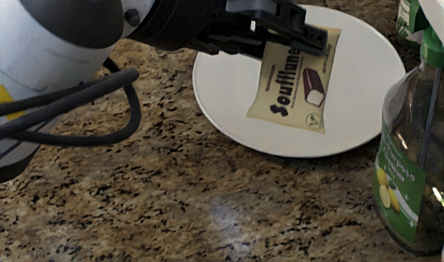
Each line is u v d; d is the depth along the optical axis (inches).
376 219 46.09
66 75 32.89
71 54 32.37
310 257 44.96
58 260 44.85
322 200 46.67
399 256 44.99
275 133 48.36
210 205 46.51
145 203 46.56
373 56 50.98
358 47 51.39
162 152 48.21
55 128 49.01
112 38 33.04
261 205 46.51
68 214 46.22
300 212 46.30
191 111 49.61
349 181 47.28
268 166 47.75
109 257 44.94
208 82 49.90
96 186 47.09
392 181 43.71
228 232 45.69
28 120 23.36
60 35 31.93
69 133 48.84
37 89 32.97
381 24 52.91
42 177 47.38
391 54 50.80
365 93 49.83
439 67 39.55
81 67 32.92
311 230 45.75
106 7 32.76
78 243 45.35
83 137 30.76
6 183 47.18
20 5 31.83
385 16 53.23
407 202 43.28
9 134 23.10
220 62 50.76
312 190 46.99
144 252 45.09
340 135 48.19
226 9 38.99
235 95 49.76
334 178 47.37
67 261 44.82
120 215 46.19
